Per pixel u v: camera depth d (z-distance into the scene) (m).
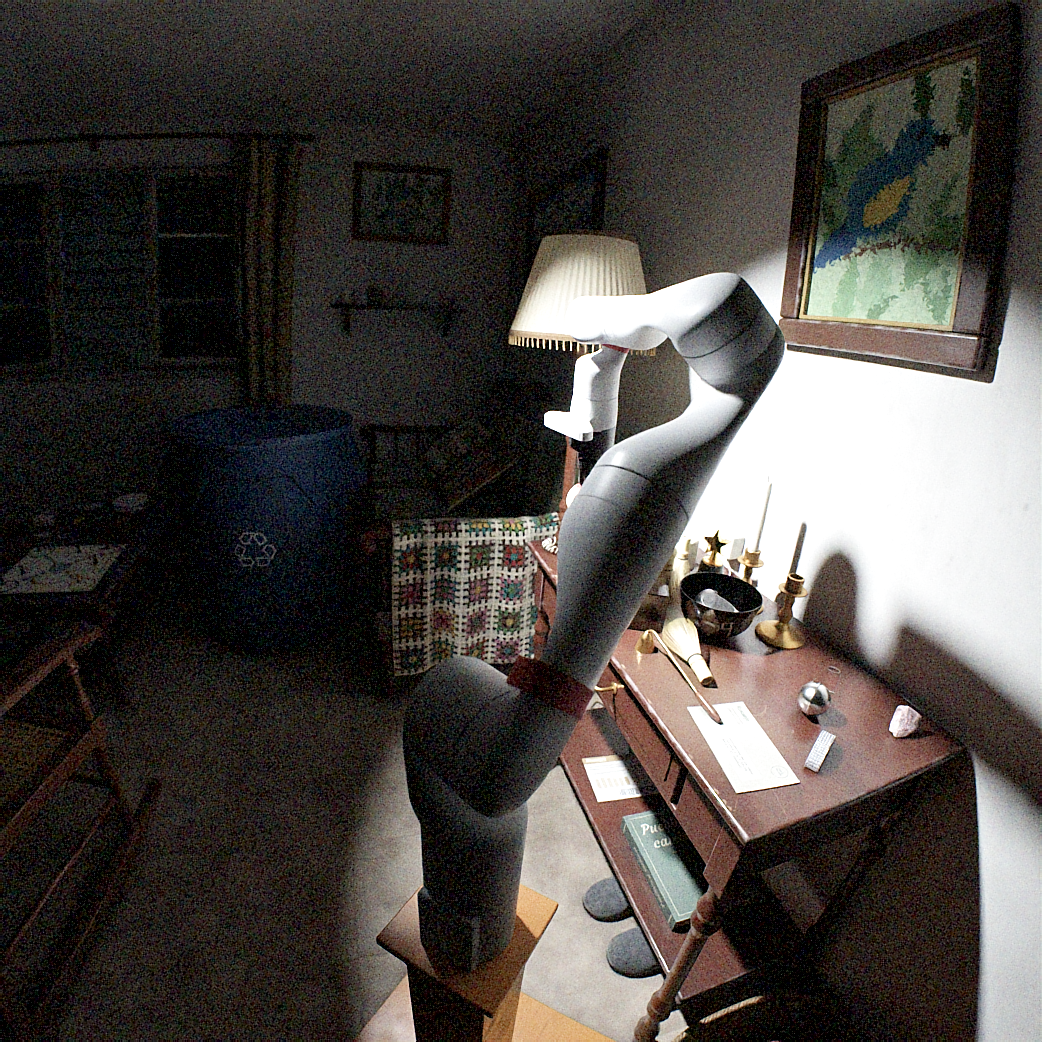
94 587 1.417
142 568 2.129
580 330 0.751
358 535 1.550
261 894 1.018
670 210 1.369
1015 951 0.493
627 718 0.836
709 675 0.762
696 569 1.166
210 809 1.218
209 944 0.882
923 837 0.673
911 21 0.626
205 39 1.517
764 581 1.083
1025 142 0.513
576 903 1.073
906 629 0.748
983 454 0.628
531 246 2.495
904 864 0.697
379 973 0.885
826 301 0.879
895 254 0.729
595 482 0.417
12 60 1.402
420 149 2.614
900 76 0.651
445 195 2.711
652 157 1.432
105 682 1.463
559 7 1.383
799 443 0.982
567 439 1.396
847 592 0.869
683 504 0.404
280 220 2.393
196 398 2.700
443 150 2.646
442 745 0.345
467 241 2.835
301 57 1.726
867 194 0.764
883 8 0.666
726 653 0.854
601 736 1.354
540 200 2.347
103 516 1.934
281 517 1.760
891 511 0.782
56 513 1.914
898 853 0.712
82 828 1.074
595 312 0.711
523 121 2.418
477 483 2.274
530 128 2.500
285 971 0.860
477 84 2.002
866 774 0.584
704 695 0.748
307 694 1.715
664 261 1.418
